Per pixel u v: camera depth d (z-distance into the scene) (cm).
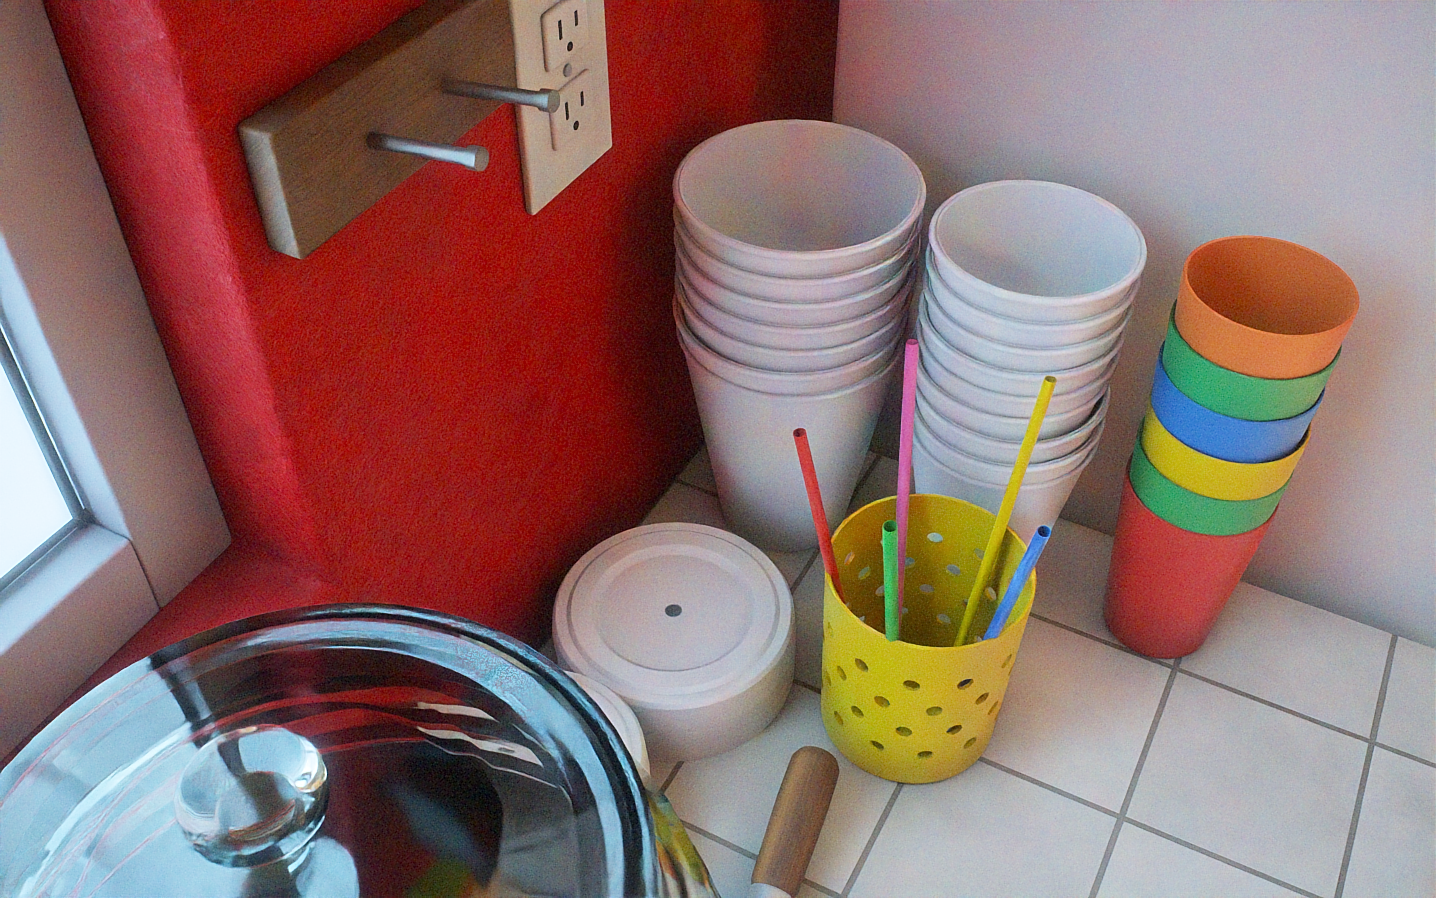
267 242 47.3
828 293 67.2
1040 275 72.4
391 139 47.3
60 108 44.1
